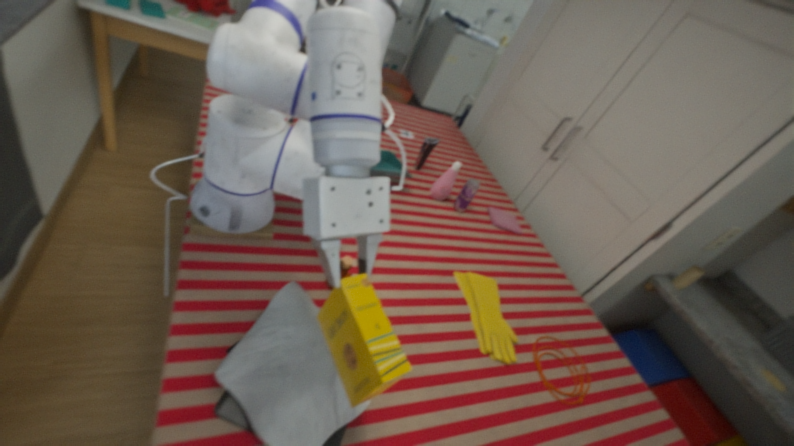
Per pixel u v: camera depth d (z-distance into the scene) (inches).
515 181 72.13
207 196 33.51
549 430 34.11
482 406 33.10
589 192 58.07
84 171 69.46
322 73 18.11
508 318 43.09
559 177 63.38
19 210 47.11
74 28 59.41
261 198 34.97
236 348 25.42
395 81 169.19
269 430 23.79
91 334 50.60
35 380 44.72
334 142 18.37
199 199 33.91
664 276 56.13
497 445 30.95
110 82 67.09
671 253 51.37
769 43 40.34
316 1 26.47
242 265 33.73
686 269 57.46
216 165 31.17
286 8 23.52
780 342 50.80
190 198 36.99
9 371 44.36
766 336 52.46
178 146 84.76
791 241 57.17
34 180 51.73
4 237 43.84
